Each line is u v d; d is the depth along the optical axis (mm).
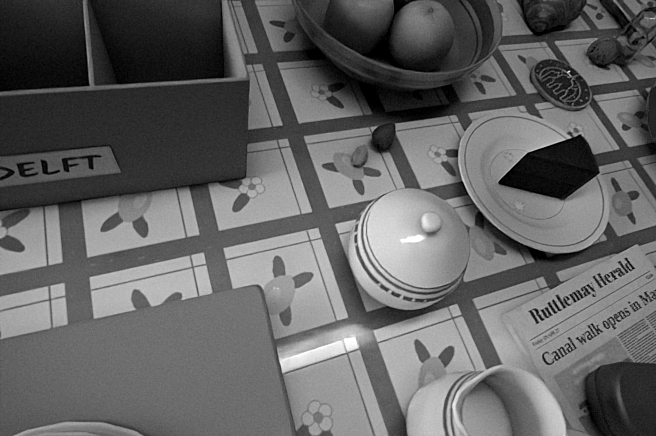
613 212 483
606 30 659
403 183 440
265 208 390
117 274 336
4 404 254
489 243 427
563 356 381
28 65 340
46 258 330
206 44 371
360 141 451
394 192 346
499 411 313
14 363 265
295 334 347
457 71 426
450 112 503
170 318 296
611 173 512
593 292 419
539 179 440
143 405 269
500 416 312
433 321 376
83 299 324
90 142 300
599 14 672
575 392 367
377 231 323
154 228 359
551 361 376
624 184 508
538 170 428
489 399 316
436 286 317
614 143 538
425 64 476
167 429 266
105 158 318
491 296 400
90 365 273
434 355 362
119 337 284
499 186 457
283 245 378
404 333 365
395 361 352
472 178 439
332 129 452
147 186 366
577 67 595
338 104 468
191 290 343
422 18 449
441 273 317
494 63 559
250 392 286
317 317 355
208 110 306
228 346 296
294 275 367
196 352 290
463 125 497
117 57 357
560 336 389
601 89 587
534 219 447
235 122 326
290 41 496
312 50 500
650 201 504
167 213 368
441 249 316
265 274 362
